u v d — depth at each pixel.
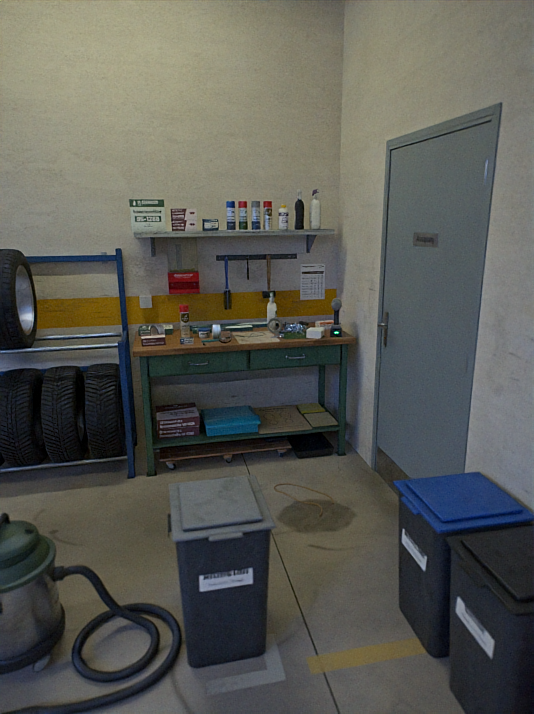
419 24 2.675
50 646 2.074
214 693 1.956
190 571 1.921
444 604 2.020
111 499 3.289
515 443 2.138
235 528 1.919
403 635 2.213
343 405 3.761
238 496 2.107
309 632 2.234
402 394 3.118
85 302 3.750
